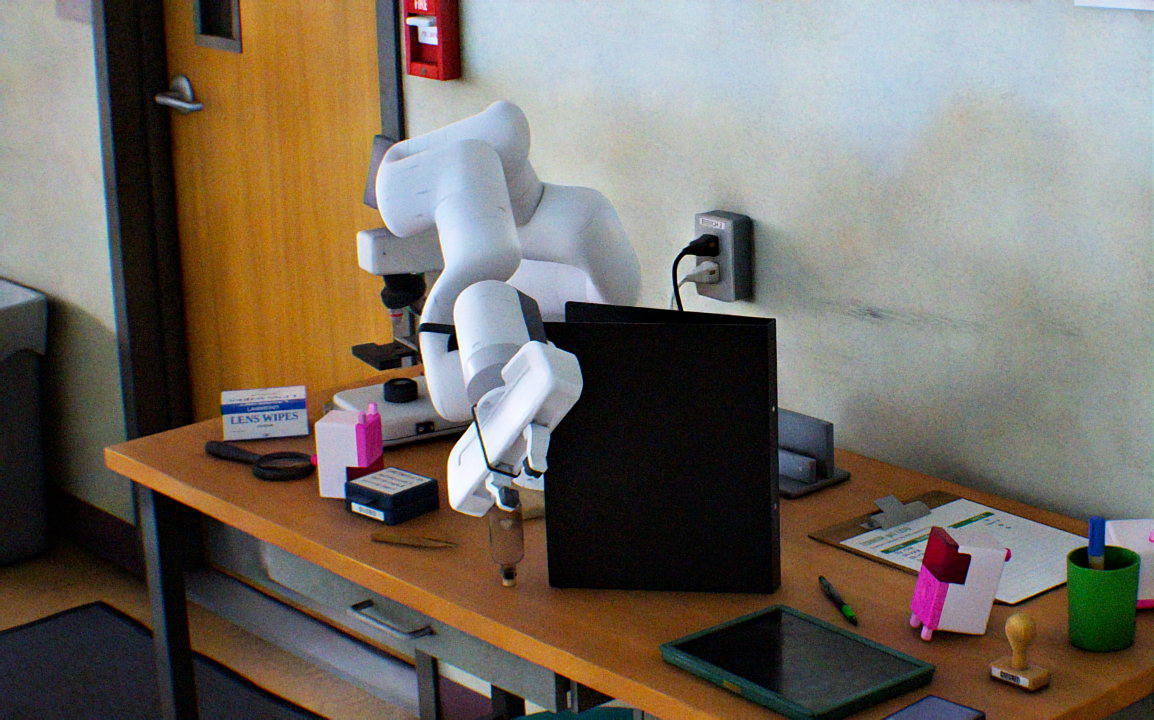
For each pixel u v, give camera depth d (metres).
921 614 2.633
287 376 4.537
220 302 4.665
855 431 3.303
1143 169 2.870
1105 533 2.770
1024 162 2.999
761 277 3.378
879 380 3.252
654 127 3.478
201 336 4.744
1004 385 3.093
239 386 4.673
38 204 4.914
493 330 2.446
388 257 3.269
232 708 4.239
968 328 3.119
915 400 3.211
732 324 2.691
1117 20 2.855
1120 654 2.578
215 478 3.167
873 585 2.786
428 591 2.780
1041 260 3.010
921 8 3.072
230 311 4.644
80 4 4.618
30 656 4.452
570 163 3.629
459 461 2.430
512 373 2.383
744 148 3.353
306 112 4.322
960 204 3.089
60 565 4.927
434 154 2.671
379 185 2.674
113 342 4.782
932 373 3.180
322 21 4.232
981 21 3.005
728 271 3.365
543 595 2.767
